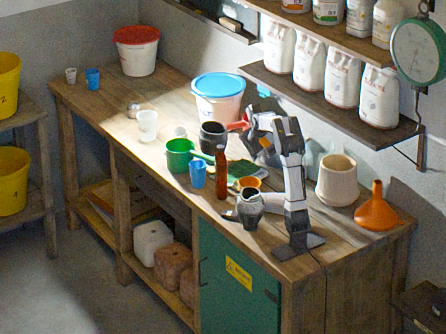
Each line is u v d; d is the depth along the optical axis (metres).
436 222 3.247
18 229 4.764
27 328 4.050
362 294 3.328
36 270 4.437
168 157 3.639
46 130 4.272
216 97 3.864
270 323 3.205
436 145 3.164
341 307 3.276
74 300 4.221
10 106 4.194
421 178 3.264
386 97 3.106
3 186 4.273
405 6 3.144
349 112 3.288
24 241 4.663
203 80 4.024
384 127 3.142
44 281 4.357
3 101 4.148
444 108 3.093
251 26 3.934
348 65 3.248
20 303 4.210
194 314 3.724
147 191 3.728
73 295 4.255
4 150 4.504
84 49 4.698
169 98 4.285
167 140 3.910
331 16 3.244
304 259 3.112
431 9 3.035
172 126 4.027
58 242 4.649
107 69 4.608
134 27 4.623
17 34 4.447
